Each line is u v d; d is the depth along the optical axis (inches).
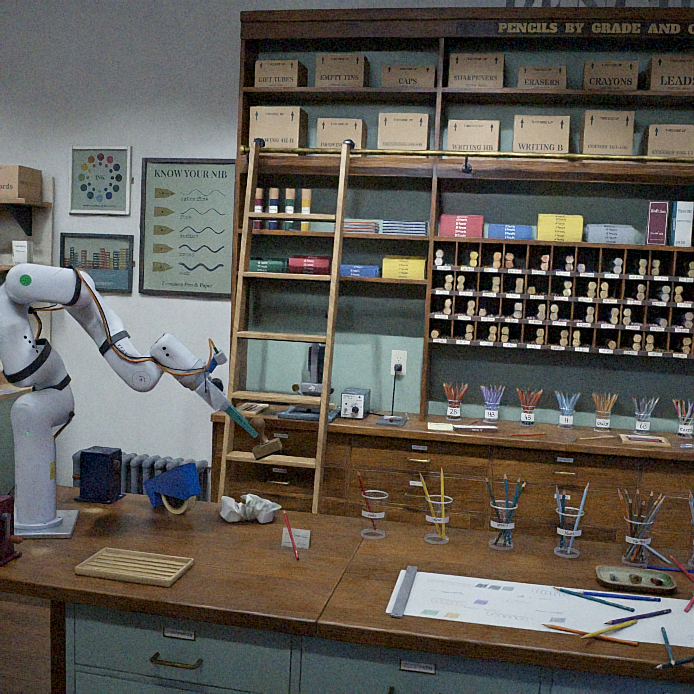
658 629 58.75
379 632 57.26
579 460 127.55
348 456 134.84
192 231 154.20
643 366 139.40
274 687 60.28
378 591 64.12
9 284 70.65
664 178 128.63
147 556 68.32
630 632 58.10
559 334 137.55
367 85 142.55
